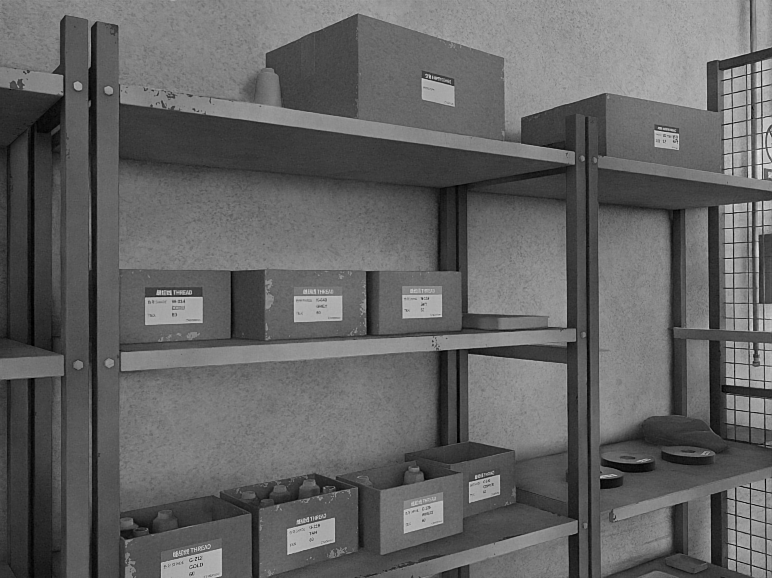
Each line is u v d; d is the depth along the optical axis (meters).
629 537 2.407
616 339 2.380
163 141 1.312
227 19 1.630
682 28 2.602
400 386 1.889
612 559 2.358
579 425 1.583
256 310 1.268
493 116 1.569
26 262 1.356
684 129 1.905
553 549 2.204
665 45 2.544
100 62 1.027
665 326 2.529
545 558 2.184
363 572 1.294
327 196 1.771
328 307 1.323
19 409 1.347
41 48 1.413
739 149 2.804
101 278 1.025
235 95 1.639
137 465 1.509
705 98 2.678
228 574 1.213
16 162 1.349
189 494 1.571
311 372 1.742
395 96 1.388
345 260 1.798
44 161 1.375
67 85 1.002
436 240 1.960
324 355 1.229
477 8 2.051
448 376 1.925
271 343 1.186
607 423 2.350
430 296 1.456
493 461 1.659
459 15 2.014
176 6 1.565
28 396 1.395
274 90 1.350
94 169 1.032
